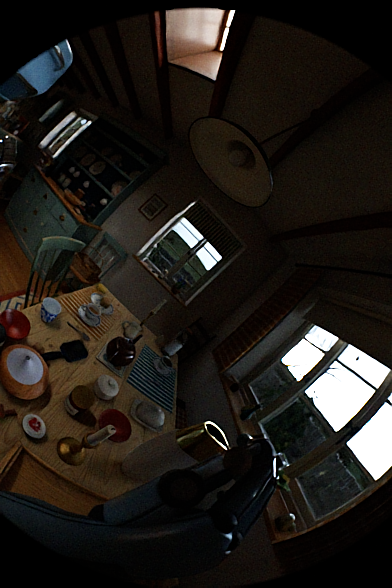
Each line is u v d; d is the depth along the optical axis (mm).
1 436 115
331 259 1296
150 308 2117
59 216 1320
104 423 410
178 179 1782
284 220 1570
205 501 481
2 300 825
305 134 524
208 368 1618
